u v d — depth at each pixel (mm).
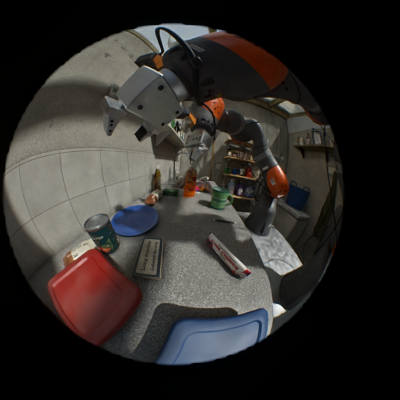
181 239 240
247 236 224
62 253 88
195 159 266
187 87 51
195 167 1385
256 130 279
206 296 89
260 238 354
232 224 297
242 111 751
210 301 77
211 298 82
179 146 1069
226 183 1298
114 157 300
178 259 177
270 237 332
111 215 324
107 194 300
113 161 300
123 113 61
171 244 221
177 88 53
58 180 110
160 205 445
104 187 282
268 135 720
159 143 608
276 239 296
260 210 400
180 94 61
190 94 62
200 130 227
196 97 60
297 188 379
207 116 196
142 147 471
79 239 165
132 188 449
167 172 925
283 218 541
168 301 84
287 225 447
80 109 94
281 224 553
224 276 122
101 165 251
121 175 359
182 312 63
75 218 171
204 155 1265
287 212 491
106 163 271
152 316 52
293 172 565
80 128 132
